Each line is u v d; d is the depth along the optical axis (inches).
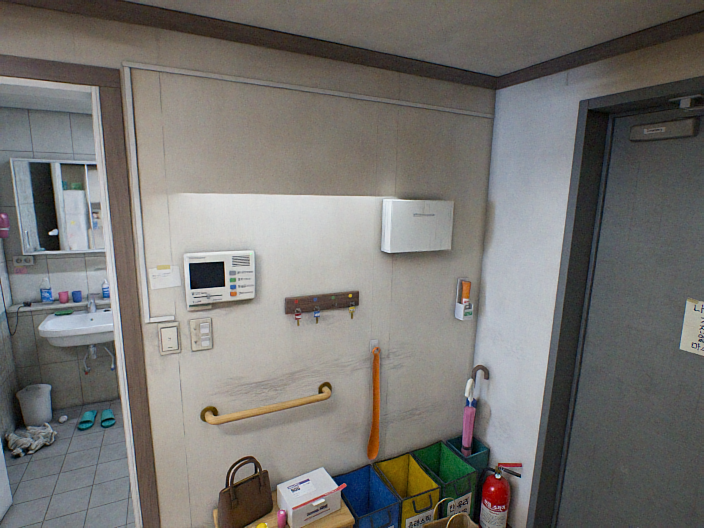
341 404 71.59
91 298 115.89
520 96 69.68
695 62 46.59
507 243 74.67
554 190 64.97
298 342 65.41
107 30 46.44
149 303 54.06
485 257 80.05
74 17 44.83
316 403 69.15
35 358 114.99
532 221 69.28
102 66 46.88
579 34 52.29
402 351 75.74
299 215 61.48
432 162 70.89
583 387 69.12
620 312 62.57
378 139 65.22
